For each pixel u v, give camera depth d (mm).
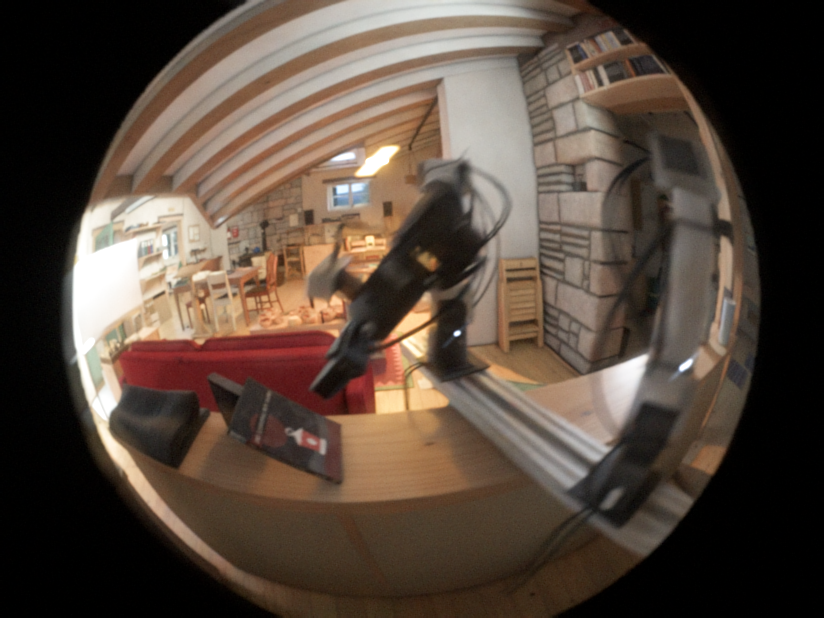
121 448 924
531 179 2728
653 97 961
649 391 231
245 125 1671
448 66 2294
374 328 315
